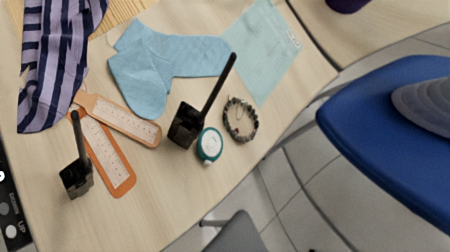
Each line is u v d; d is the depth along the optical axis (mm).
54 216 461
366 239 928
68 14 596
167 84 511
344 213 962
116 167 475
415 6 551
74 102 530
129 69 530
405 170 649
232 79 500
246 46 520
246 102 469
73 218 456
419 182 639
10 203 506
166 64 525
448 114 652
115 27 583
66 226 452
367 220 949
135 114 503
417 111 680
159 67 528
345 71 1197
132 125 496
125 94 522
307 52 485
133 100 516
